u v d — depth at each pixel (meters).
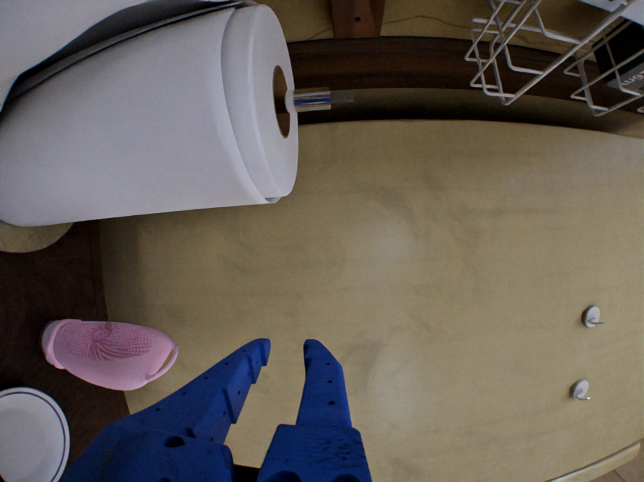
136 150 0.098
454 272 0.327
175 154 0.100
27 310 0.156
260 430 0.344
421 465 0.331
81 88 0.086
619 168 0.309
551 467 0.317
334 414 0.066
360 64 0.281
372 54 0.261
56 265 0.194
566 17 0.167
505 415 0.323
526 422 0.321
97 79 0.085
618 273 0.310
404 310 0.331
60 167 0.100
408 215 0.330
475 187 0.325
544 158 0.318
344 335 0.336
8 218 0.130
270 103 0.118
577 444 0.314
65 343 0.158
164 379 0.352
